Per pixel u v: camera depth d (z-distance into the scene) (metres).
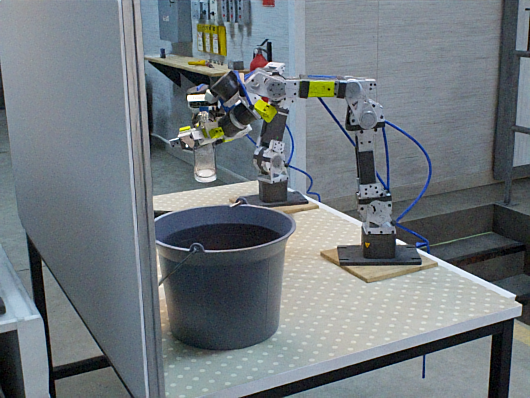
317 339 1.550
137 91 1.169
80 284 1.666
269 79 1.804
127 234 1.253
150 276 1.254
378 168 5.024
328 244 2.102
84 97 1.385
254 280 1.475
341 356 1.481
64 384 2.881
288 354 1.491
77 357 3.087
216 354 1.497
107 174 1.315
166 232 1.622
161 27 6.154
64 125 1.577
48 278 3.922
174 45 6.293
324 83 1.804
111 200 1.315
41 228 2.032
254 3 4.911
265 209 1.671
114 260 1.358
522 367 2.936
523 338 3.170
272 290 1.522
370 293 1.770
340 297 1.752
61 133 1.617
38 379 1.182
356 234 2.179
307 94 1.808
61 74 1.533
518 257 4.846
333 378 1.497
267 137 2.401
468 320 1.624
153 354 1.291
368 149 1.856
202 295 1.469
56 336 3.275
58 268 1.886
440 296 1.746
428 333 1.577
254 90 1.803
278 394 1.442
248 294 1.478
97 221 1.433
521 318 4.540
